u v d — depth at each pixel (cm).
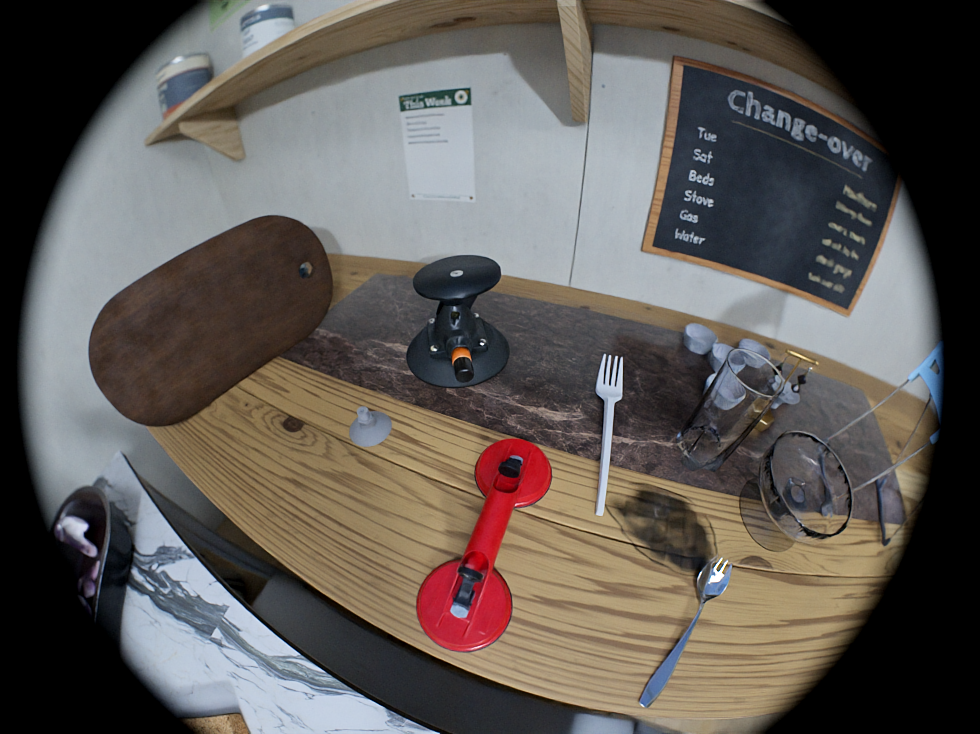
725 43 22.6
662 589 22.5
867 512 21.5
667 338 48.1
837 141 22.7
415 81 44.4
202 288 33.8
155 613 21.0
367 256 76.1
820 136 24.1
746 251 41.7
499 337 45.7
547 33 33.0
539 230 56.2
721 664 16.2
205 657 19.3
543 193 51.3
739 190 36.6
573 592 23.4
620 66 33.0
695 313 53.7
